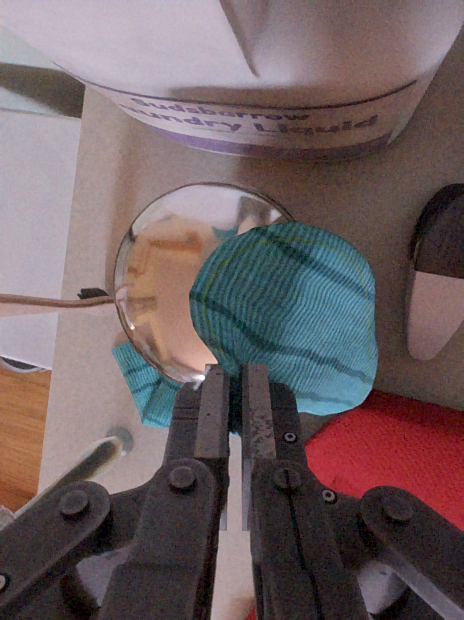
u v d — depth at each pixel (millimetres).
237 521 308
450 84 244
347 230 266
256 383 111
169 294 148
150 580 60
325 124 182
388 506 75
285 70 140
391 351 270
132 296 156
